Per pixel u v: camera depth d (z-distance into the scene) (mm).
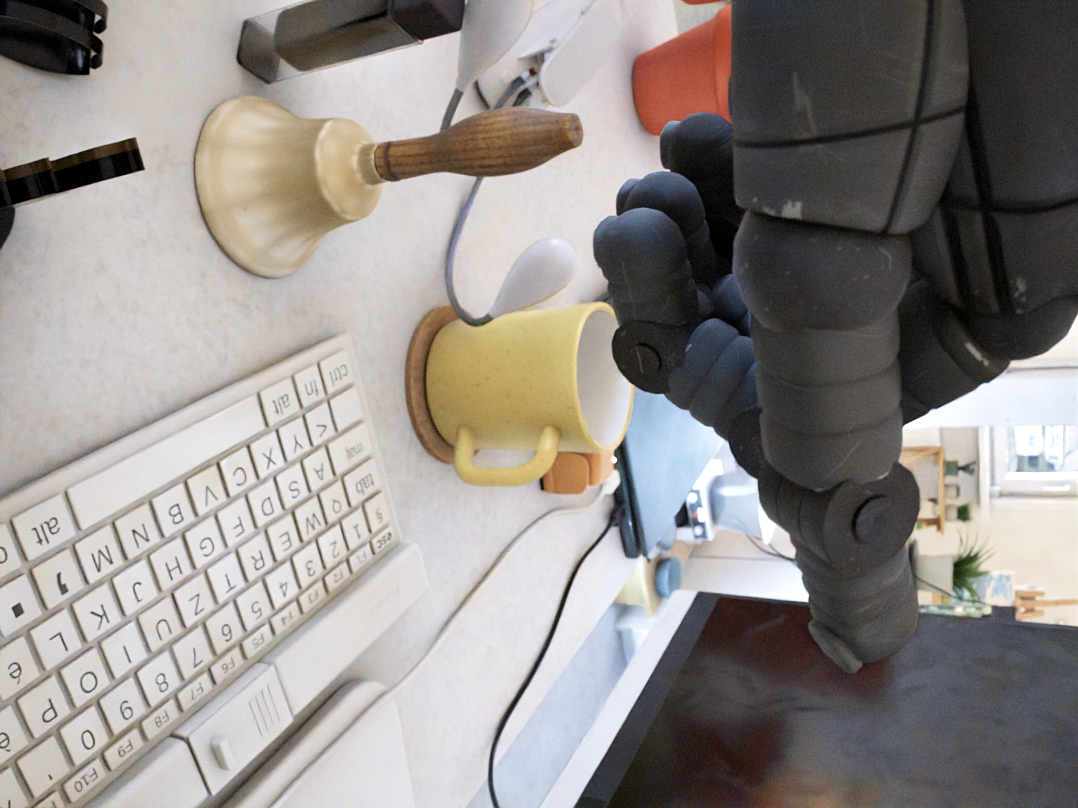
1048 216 87
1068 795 369
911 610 113
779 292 94
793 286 92
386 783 480
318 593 438
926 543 5333
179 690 366
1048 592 5118
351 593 452
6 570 299
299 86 442
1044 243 88
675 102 793
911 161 84
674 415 839
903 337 106
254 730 388
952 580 3034
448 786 554
